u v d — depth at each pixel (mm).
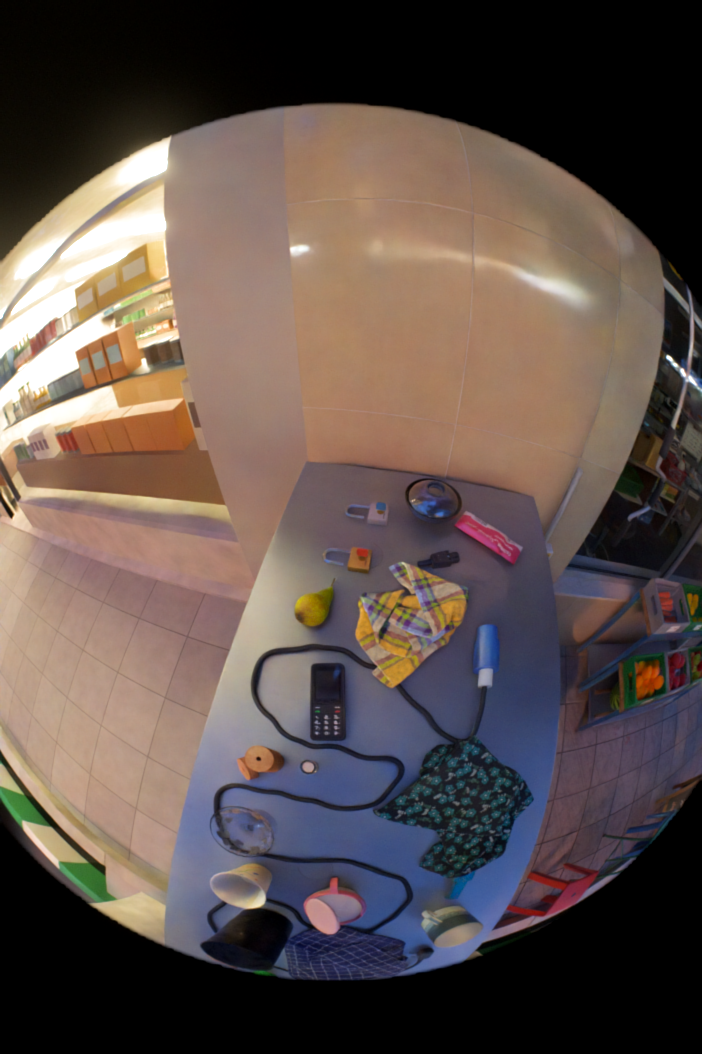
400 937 149
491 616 591
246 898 204
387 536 726
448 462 875
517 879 205
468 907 184
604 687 1204
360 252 474
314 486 834
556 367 551
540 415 670
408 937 145
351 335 654
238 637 588
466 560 678
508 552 661
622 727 1066
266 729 478
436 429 804
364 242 450
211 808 371
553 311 440
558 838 720
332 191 336
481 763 395
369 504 788
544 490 841
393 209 360
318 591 647
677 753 603
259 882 225
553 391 604
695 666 704
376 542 717
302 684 531
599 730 1124
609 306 335
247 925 141
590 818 716
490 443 787
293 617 614
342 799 396
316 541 725
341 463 965
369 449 905
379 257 477
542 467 785
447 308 542
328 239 455
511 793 339
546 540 950
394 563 681
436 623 541
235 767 430
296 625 603
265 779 419
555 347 511
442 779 390
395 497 801
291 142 181
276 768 406
